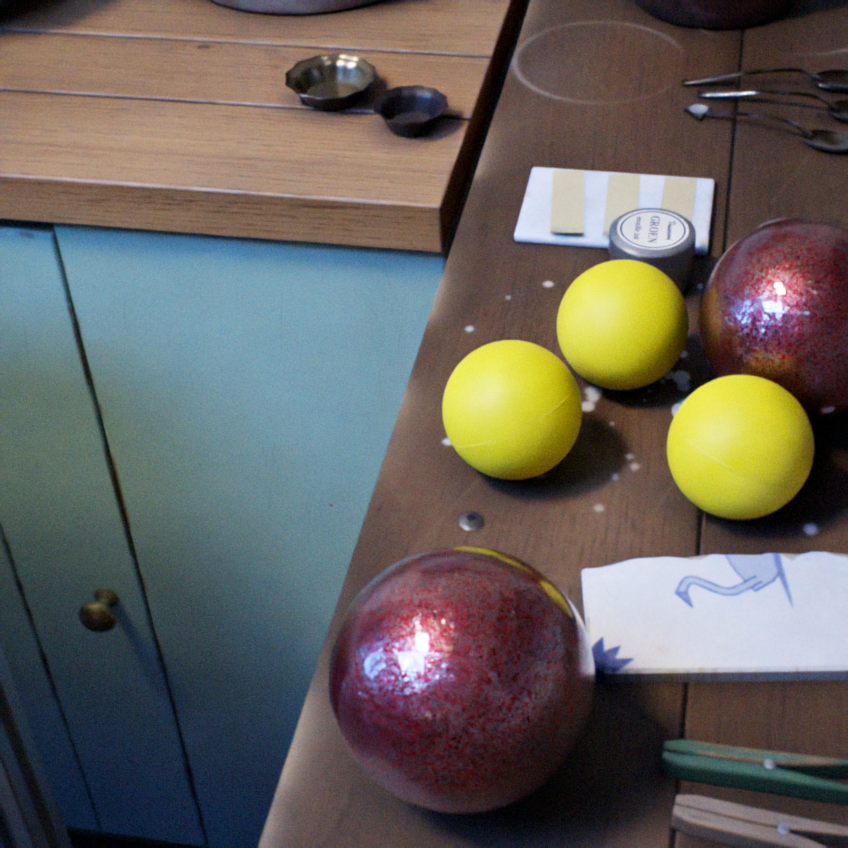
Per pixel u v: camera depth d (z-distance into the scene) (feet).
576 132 3.135
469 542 2.254
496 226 2.884
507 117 3.192
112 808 4.721
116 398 3.514
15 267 3.303
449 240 3.084
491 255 2.812
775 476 2.143
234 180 3.046
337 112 3.239
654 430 2.428
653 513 2.287
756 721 1.987
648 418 2.451
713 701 2.014
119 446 3.620
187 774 4.516
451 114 3.212
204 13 3.618
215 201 3.041
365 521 2.296
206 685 4.197
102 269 3.260
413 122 3.090
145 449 3.610
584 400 2.489
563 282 2.740
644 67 3.335
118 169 3.095
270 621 3.955
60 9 3.664
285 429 3.477
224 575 3.866
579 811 1.893
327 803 1.916
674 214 2.690
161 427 3.549
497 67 3.498
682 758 1.909
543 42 3.439
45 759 4.606
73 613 4.092
